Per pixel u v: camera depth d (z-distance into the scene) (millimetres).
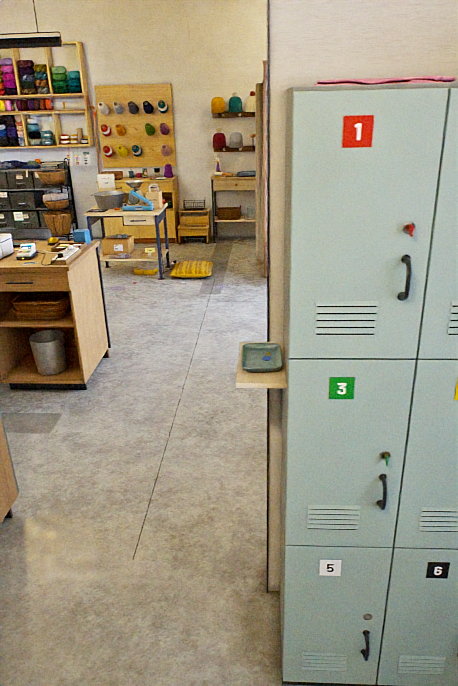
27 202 7327
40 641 2003
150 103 7126
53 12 6792
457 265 1185
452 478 1410
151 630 2035
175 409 3488
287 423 1375
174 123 7236
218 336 4542
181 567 2307
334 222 1164
